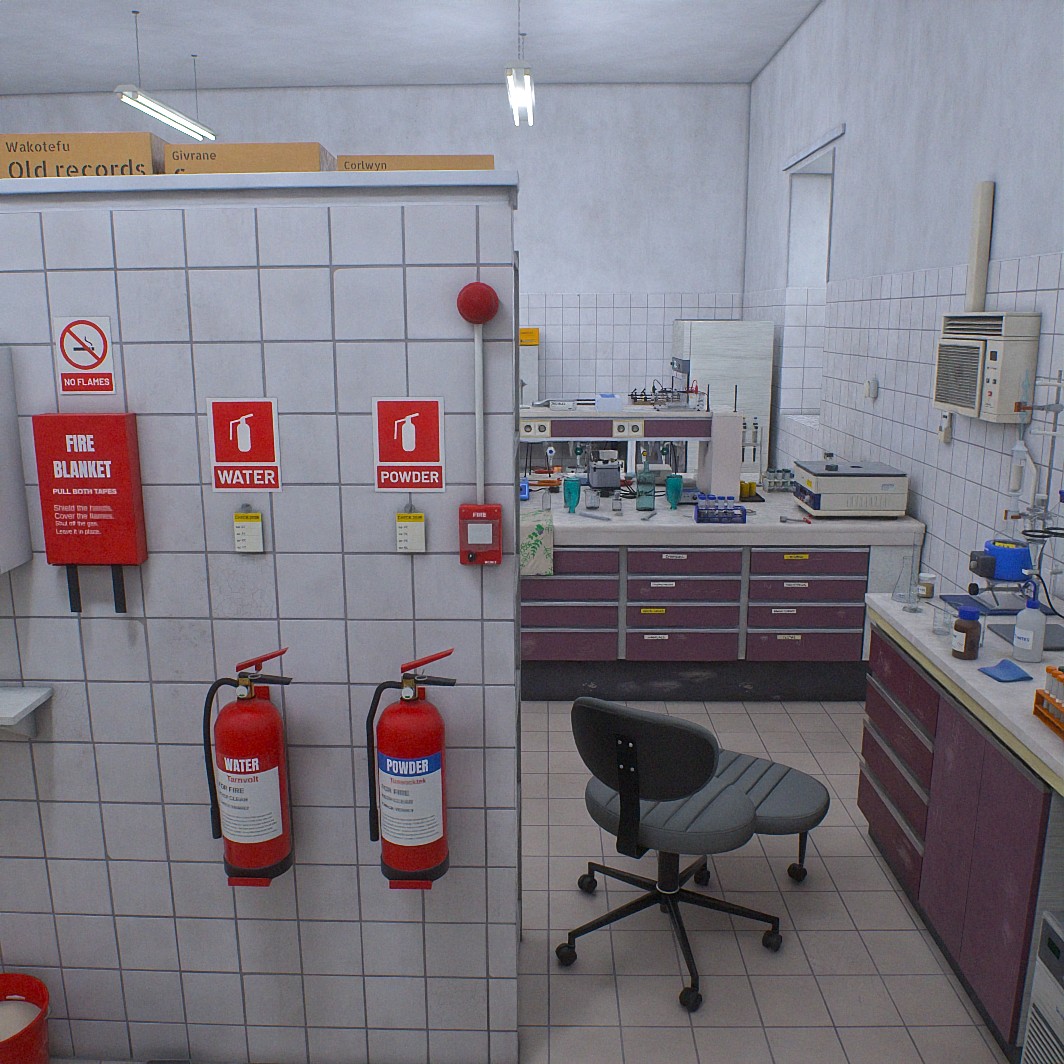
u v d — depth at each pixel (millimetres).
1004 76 3579
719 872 3207
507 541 2068
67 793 2216
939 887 2679
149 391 2017
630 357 8622
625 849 2568
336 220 1937
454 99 8205
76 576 2055
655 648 4522
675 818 2628
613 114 8203
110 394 2020
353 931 2274
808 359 7052
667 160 8272
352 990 2309
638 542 4404
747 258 8324
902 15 4615
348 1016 2325
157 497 2065
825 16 5912
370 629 2116
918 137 4442
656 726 2436
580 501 4926
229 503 2063
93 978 2320
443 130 8260
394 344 1986
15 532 2026
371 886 2248
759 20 6396
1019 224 3485
